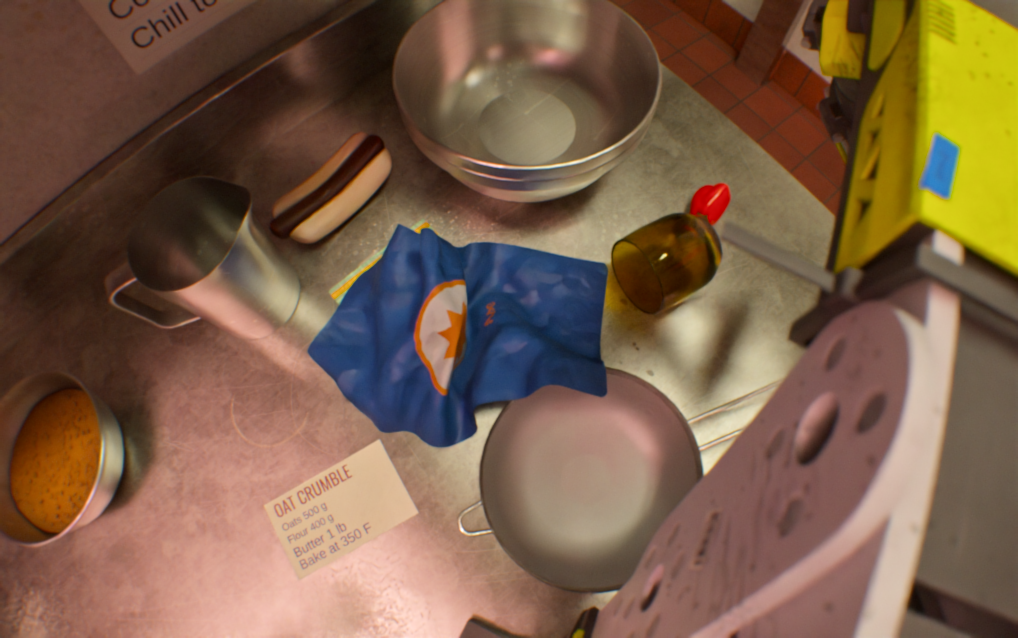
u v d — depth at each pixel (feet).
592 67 1.831
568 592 1.397
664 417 1.455
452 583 1.399
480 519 1.458
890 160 0.270
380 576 1.398
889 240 0.246
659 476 1.474
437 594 1.388
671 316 1.664
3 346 1.539
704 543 0.321
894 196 0.249
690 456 1.398
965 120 0.247
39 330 1.603
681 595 0.316
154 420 1.517
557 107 1.852
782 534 0.231
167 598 1.345
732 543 0.281
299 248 1.718
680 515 0.404
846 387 0.233
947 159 0.233
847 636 0.165
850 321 0.257
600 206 1.787
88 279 1.662
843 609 0.176
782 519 0.239
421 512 1.460
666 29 6.127
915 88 0.264
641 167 1.845
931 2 0.289
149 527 1.409
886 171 0.271
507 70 1.882
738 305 1.682
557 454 1.514
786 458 0.265
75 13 1.095
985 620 0.258
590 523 1.451
